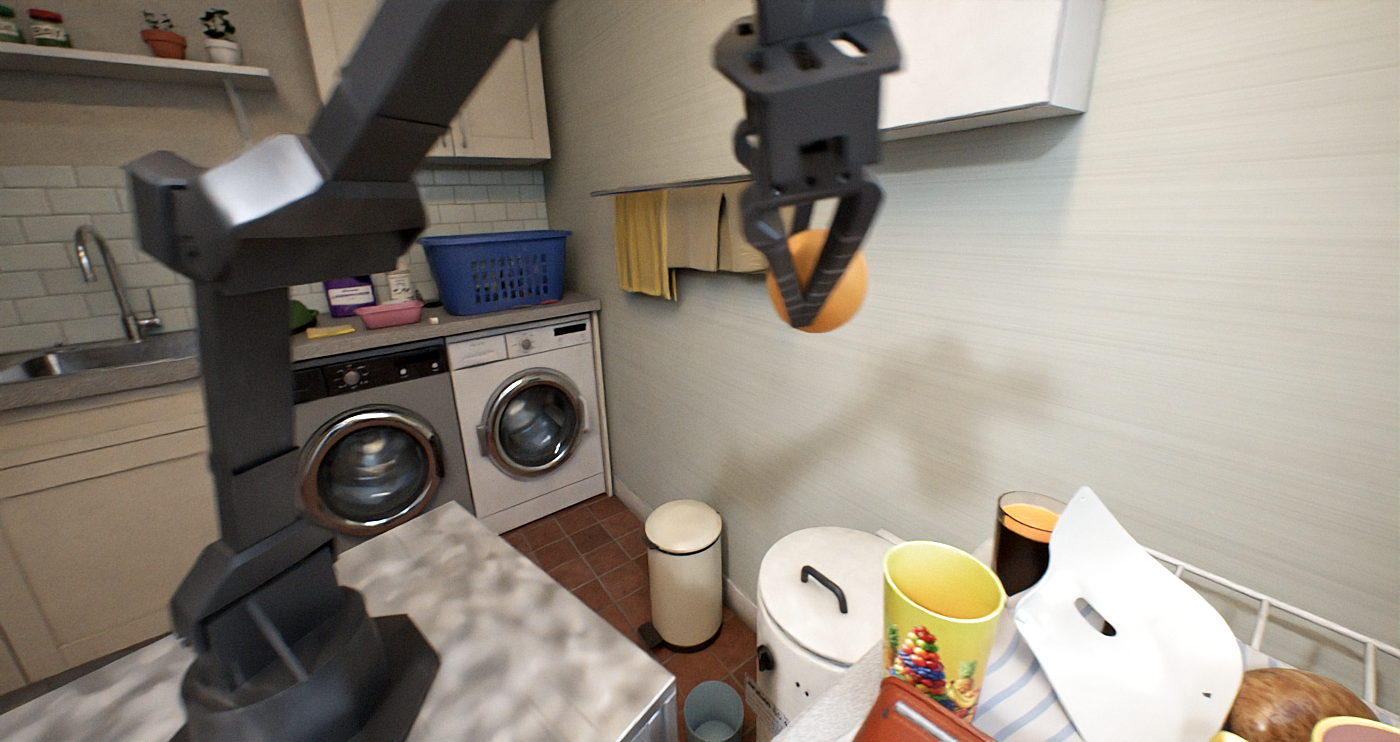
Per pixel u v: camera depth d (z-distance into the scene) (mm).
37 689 1381
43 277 1553
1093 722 374
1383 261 504
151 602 1447
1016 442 831
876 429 1063
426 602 554
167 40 1506
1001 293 808
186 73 1541
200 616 336
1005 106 627
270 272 236
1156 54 611
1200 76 584
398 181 244
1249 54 551
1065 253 726
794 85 133
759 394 1366
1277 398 581
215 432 312
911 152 888
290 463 356
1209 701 356
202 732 352
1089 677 398
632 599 1743
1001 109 632
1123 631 407
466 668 472
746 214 180
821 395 1176
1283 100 538
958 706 339
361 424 1661
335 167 211
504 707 433
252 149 205
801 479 1288
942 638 322
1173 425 662
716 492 1645
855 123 138
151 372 1319
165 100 1638
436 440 1792
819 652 763
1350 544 556
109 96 1565
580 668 467
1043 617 421
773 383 1309
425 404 1813
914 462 1000
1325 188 526
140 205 223
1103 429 727
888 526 1084
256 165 205
